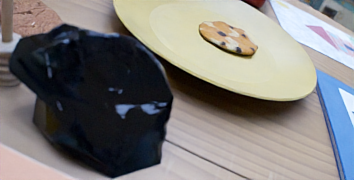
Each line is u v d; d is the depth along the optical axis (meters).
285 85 0.235
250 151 0.178
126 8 0.231
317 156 0.199
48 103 0.120
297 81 0.246
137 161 0.137
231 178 0.156
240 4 0.345
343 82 0.338
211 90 0.214
